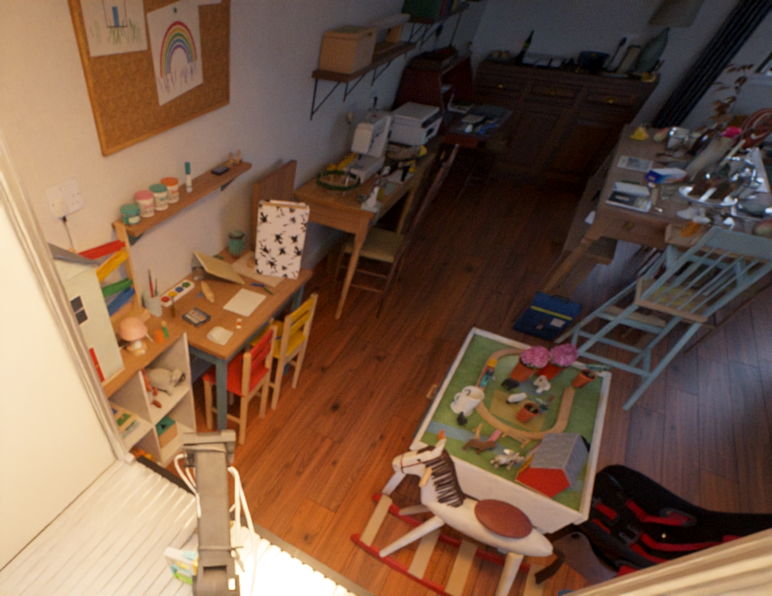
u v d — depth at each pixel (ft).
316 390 8.130
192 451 1.928
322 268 10.898
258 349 5.679
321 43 6.385
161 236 5.487
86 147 3.981
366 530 5.885
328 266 10.587
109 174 4.345
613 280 10.506
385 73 8.899
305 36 5.970
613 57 11.999
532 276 10.631
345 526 6.334
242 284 6.204
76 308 3.745
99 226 4.565
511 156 13.813
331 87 7.286
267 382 6.793
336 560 6.003
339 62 6.369
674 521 5.573
